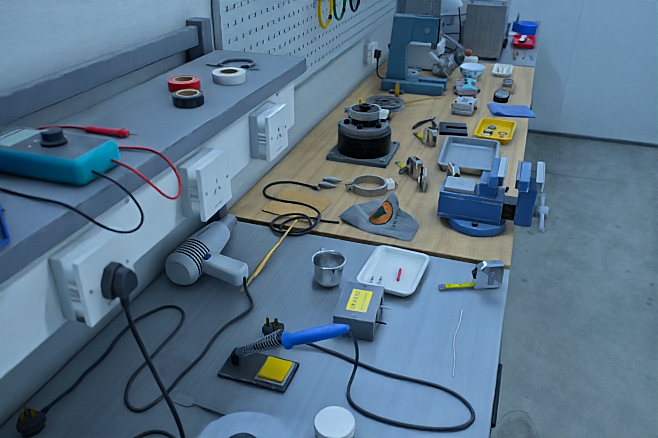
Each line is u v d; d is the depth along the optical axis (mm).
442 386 1023
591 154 4185
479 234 1481
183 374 1044
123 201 749
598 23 4065
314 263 1258
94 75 969
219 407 984
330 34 2114
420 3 3767
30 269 617
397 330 1163
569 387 2194
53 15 916
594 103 4311
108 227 656
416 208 1618
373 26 2663
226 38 1399
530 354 2350
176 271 1260
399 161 1902
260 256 1396
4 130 864
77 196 672
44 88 873
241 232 1494
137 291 1258
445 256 1418
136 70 1133
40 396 1002
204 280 1307
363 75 2727
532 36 3524
